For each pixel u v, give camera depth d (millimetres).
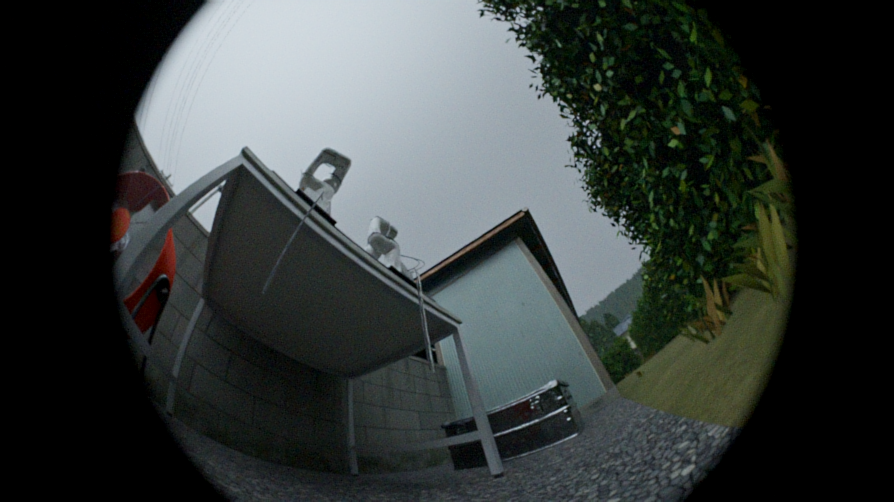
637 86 646
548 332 1941
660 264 1073
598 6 405
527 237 3238
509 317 2326
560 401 811
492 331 2349
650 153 806
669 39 242
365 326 885
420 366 2044
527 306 2277
